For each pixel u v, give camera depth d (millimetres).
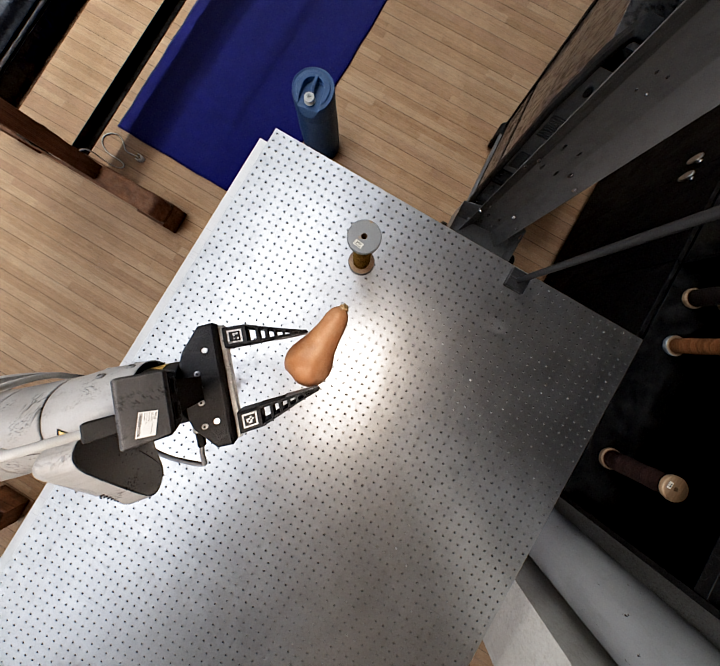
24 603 542
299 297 568
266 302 568
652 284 771
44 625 540
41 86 1449
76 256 1401
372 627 534
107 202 1414
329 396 557
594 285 980
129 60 1293
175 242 1400
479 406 553
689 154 895
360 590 538
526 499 543
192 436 556
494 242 1241
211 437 181
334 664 531
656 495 709
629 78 551
